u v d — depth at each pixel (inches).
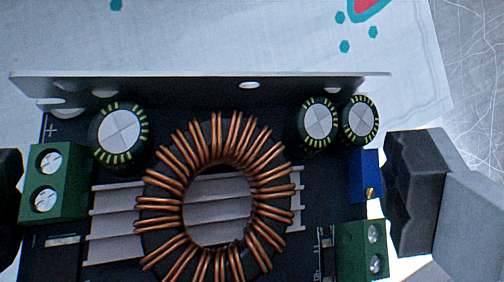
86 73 2.85
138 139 3.07
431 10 9.62
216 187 3.65
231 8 7.90
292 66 8.34
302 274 3.84
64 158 2.94
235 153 3.24
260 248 3.09
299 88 3.82
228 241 3.43
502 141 10.38
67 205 2.92
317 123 3.68
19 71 2.70
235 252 3.03
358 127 3.84
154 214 2.91
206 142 3.16
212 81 3.31
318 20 8.55
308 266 3.88
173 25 7.51
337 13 8.71
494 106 10.29
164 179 2.97
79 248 3.16
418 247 3.69
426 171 3.53
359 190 4.00
